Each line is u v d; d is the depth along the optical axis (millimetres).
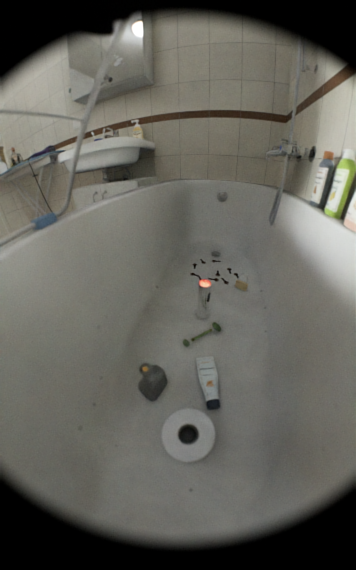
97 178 1203
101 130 939
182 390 417
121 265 536
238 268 902
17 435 160
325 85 273
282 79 521
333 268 296
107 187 916
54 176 1255
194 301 708
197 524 151
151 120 855
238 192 965
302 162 553
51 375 272
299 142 555
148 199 658
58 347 301
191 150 942
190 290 765
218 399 369
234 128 791
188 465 260
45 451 193
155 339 558
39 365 248
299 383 309
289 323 450
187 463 264
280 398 344
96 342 423
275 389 377
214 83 637
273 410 336
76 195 994
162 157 1011
